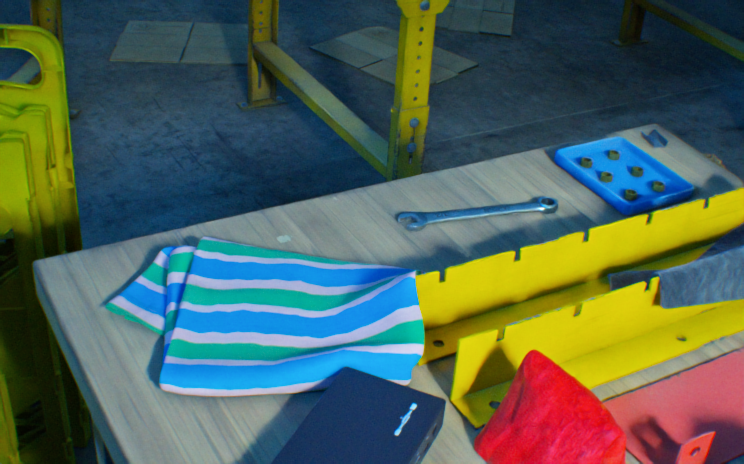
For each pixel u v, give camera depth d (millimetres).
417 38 2286
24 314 1643
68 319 890
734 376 868
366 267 936
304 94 2819
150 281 929
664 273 882
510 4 4041
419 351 821
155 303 906
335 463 726
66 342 876
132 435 777
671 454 785
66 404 1790
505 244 1028
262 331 861
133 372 838
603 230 948
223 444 776
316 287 914
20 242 1570
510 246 1026
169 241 1000
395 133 2404
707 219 1020
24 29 1597
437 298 887
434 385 846
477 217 1068
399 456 735
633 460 783
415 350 819
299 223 1040
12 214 1542
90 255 973
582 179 1134
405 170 2463
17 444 1573
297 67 2949
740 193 1026
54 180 1625
